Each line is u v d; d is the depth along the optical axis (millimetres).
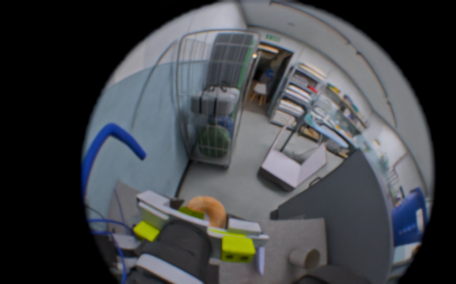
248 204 1295
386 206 160
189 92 689
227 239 82
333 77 1356
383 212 167
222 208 177
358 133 2528
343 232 340
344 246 298
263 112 2931
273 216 1193
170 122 618
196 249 56
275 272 257
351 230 300
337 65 983
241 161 1625
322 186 578
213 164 1444
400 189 765
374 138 1816
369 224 218
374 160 1890
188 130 1013
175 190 966
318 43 532
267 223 359
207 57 545
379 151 1660
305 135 2945
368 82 608
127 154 242
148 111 313
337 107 2115
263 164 1433
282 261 287
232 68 784
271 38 789
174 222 67
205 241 73
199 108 701
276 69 2580
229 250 69
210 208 165
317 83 1651
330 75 1341
